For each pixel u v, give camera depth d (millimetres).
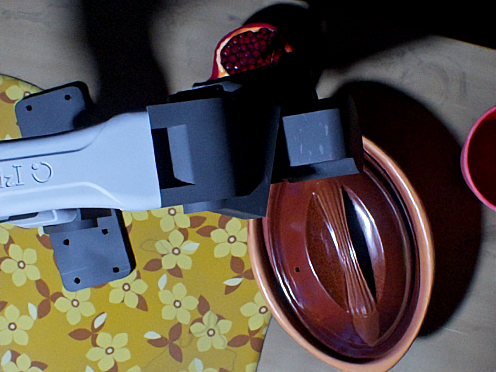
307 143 707
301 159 708
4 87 1048
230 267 1043
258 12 1045
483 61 1041
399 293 946
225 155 670
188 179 664
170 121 661
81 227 914
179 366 1044
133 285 1045
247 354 1042
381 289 936
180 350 1044
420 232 957
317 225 942
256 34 998
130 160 655
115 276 1034
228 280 1043
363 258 943
